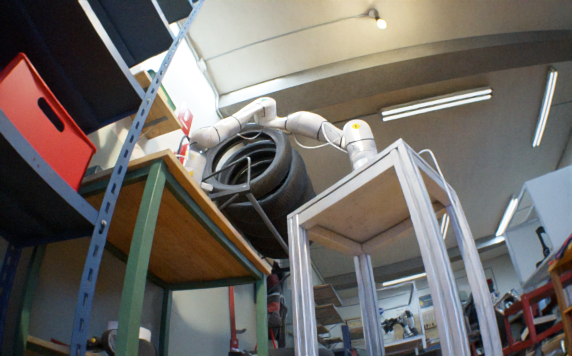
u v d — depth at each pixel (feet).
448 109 9.425
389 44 7.754
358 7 6.968
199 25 7.195
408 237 15.662
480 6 6.563
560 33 6.364
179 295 4.797
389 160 2.349
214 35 7.451
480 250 16.656
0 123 1.138
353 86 8.046
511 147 10.823
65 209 1.814
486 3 6.454
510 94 8.811
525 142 10.604
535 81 8.271
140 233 2.007
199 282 4.304
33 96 1.506
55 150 1.674
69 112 2.756
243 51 7.867
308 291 2.503
